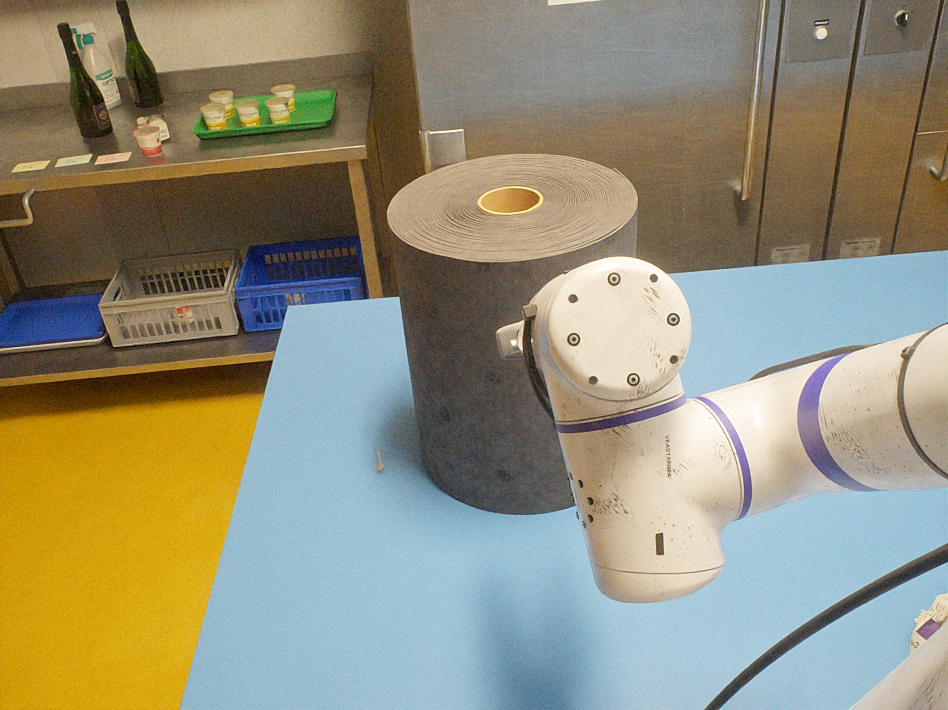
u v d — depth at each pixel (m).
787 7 1.974
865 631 1.042
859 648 1.024
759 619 1.068
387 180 3.268
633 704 0.989
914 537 1.153
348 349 1.625
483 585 1.146
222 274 3.293
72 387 3.213
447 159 2.122
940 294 1.615
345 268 3.253
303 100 2.784
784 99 2.089
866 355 0.588
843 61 2.047
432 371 1.168
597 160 2.148
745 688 0.994
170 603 2.342
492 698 1.010
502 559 1.179
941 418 0.496
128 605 2.348
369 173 3.125
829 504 1.213
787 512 1.207
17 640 2.282
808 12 1.980
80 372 2.836
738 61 2.034
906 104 2.112
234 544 1.242
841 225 2.280
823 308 1.608
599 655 1.045
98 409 3.088
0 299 3.360
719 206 2.232
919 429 0.515
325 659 1.072
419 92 2.034
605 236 1.051
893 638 1.032
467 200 1.166
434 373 1.166
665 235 2.269
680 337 0.610
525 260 1.021
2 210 3.253
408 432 1.414
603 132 2.110
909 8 1.986
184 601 2.344
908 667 0.364
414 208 1.157
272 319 2.915
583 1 1.943
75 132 2.732
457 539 1.216
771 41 2.013
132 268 3.084
